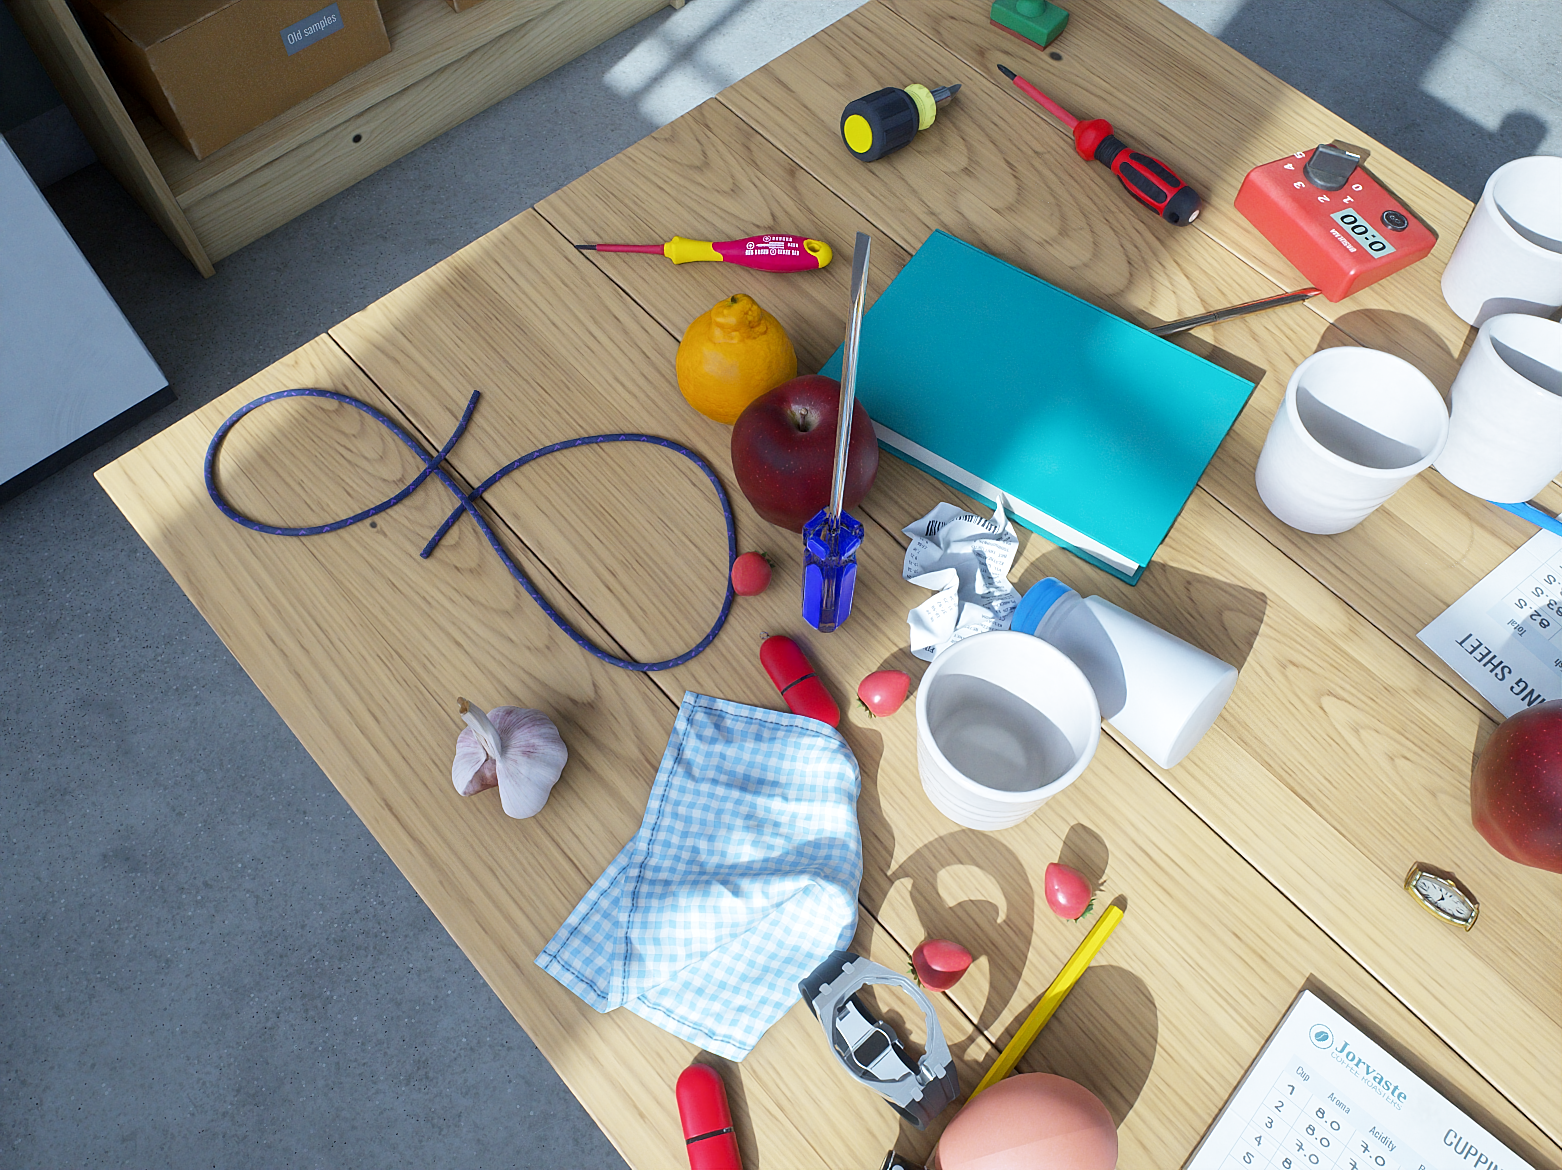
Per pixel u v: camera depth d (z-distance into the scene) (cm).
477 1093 142.8
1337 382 70.3
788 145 86.3
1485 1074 58.5
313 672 67.2
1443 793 64.9
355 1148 139.9
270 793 159.2
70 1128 140.5
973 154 86.1
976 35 91.9
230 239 199.3
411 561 70.4
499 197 208.1
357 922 151.7
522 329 78.4
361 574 70.0
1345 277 78.1
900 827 63.6
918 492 73.1
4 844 155.6
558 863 62.5
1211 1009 59.6
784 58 90.4
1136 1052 58.6
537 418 75.2
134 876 153.9
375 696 66.5
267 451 73.8
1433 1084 58.2
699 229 82.5
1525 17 233.3
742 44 226.6
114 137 180.4
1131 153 83.1
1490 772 59.7
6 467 166.6
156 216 197.5
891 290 77.0
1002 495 71.6
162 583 173.1
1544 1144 57.0
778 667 66.5
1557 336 70.7
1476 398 68.5
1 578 173.1
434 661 67.6
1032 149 86.4
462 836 63.0
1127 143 86.9
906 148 86.3
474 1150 140.0
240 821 157.4
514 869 62.3
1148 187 82.1
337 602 69.2
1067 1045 58.7
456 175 210.3
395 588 69.6
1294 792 64.8
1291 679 67.8
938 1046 52.3
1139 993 59.9
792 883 58.3
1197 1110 57.5
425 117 209.8
